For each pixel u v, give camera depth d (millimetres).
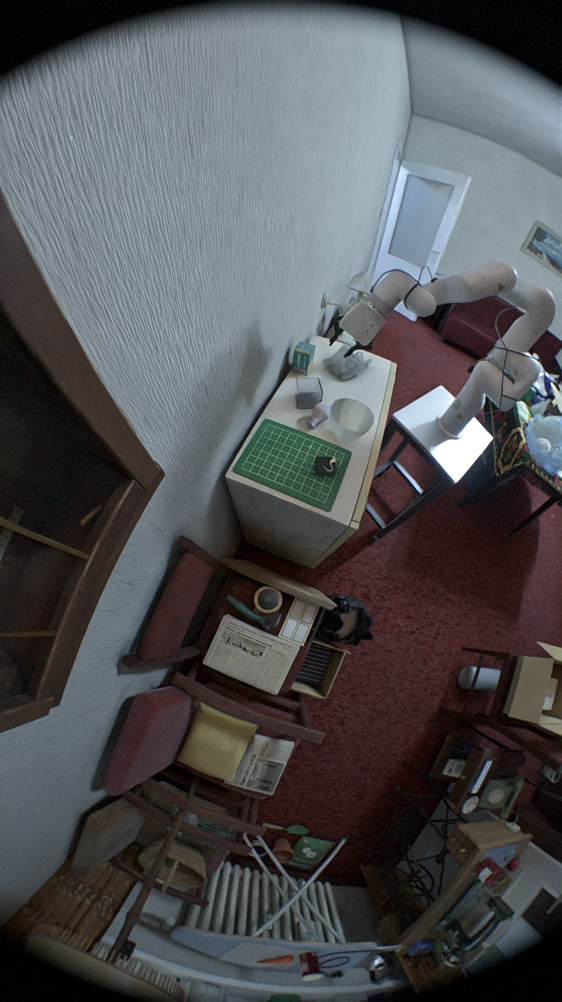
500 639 1219
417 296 438
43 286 63
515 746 867
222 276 330
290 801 880
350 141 297
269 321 591
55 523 227
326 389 877
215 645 832
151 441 393
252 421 830
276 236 380
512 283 307
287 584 951
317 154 262
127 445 185
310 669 1152
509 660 815
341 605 1029
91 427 142
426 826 694
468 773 576
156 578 591
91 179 76
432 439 787
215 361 462
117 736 573
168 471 482
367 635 943
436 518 1553
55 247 101
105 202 104
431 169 878
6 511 170
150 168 104
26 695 129
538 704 524
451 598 1351
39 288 62
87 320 180
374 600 1363
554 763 296
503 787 438
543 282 1312
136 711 517
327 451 770
